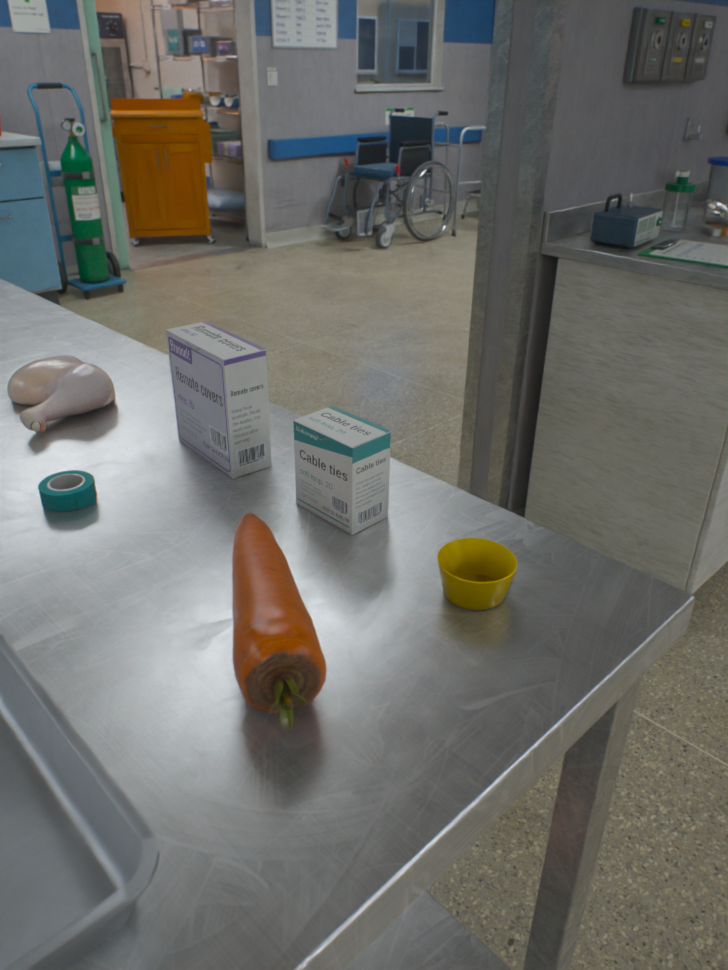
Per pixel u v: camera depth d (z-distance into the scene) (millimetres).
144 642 572
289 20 5348
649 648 586
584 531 2074
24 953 370
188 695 525
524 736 496
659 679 1796
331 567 659
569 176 1859
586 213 1941
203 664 552
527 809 1480
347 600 619
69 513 733
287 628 497
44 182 4459
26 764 469
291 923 387
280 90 5498
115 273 4789
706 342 1669
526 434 2155
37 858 414
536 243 1858
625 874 1364
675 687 1774
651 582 645
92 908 352
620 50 1824
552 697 527
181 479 794
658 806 1489
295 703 499
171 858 418
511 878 1355
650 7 1848
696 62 2018
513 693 530
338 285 4908
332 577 647
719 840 1425
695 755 1600
